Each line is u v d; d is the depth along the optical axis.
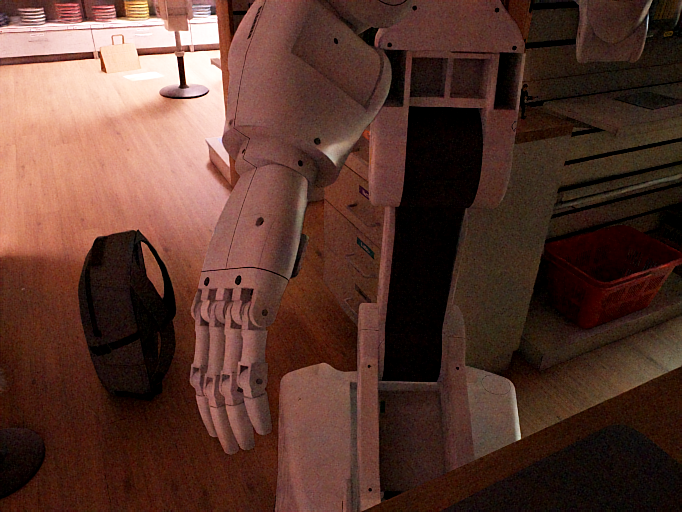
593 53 0.881
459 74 0.806
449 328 1.055
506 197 1.445
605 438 0.484
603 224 2.147
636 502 0.431
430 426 1.087
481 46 0.745
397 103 0.787
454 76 0.808
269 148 0.343
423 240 0.911
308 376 1.286
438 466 1.048
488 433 1.154
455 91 0.816
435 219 0.884
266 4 0.360
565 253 2.027
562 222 2.001
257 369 0.308
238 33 0.380
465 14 0.729
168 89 4.647
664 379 0.553
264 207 0.327
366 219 1.662
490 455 0.470
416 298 0.992
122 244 1.602
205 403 0.353
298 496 1.025
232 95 0.353
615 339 2.004
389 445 1.067
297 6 0.338
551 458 0.465
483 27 0.736
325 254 2.017
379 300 1.051
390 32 0.739
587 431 0.494
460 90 0.816
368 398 1.007
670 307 2.082
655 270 1.858
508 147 0.777
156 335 1.940
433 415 1.098
